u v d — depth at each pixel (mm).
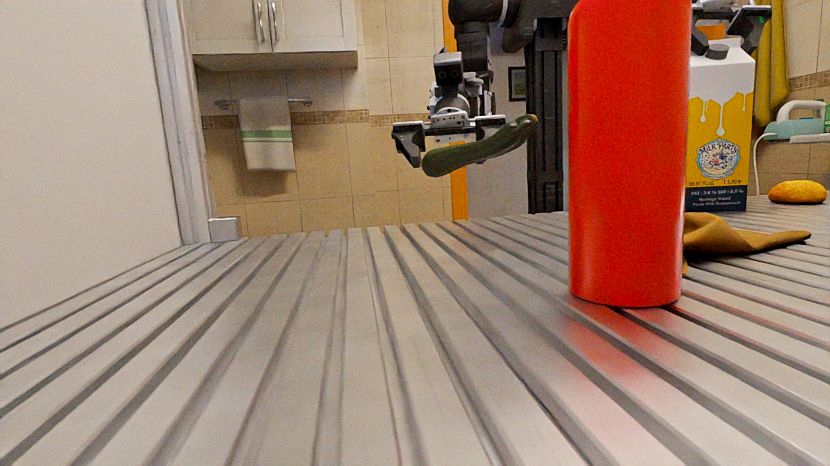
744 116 664
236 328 297
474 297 333
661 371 213
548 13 903
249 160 1976
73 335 315
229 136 2031
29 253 358
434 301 329
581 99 289
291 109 2054
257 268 500
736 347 226
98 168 467
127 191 523
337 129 2100
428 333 268
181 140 658
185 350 281
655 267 284
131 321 337
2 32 350
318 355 246
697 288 323
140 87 579
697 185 689
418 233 652
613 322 268
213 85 1987
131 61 561
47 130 392
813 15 1787
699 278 348
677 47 264
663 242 282
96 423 190
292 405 195
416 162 601
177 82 638
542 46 940
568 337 250
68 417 196
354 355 243
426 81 2381
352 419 182
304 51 1747
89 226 442
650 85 265
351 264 471
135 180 544
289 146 2002
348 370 226
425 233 703
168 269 502
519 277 392
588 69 281
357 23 2040
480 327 305
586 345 238
